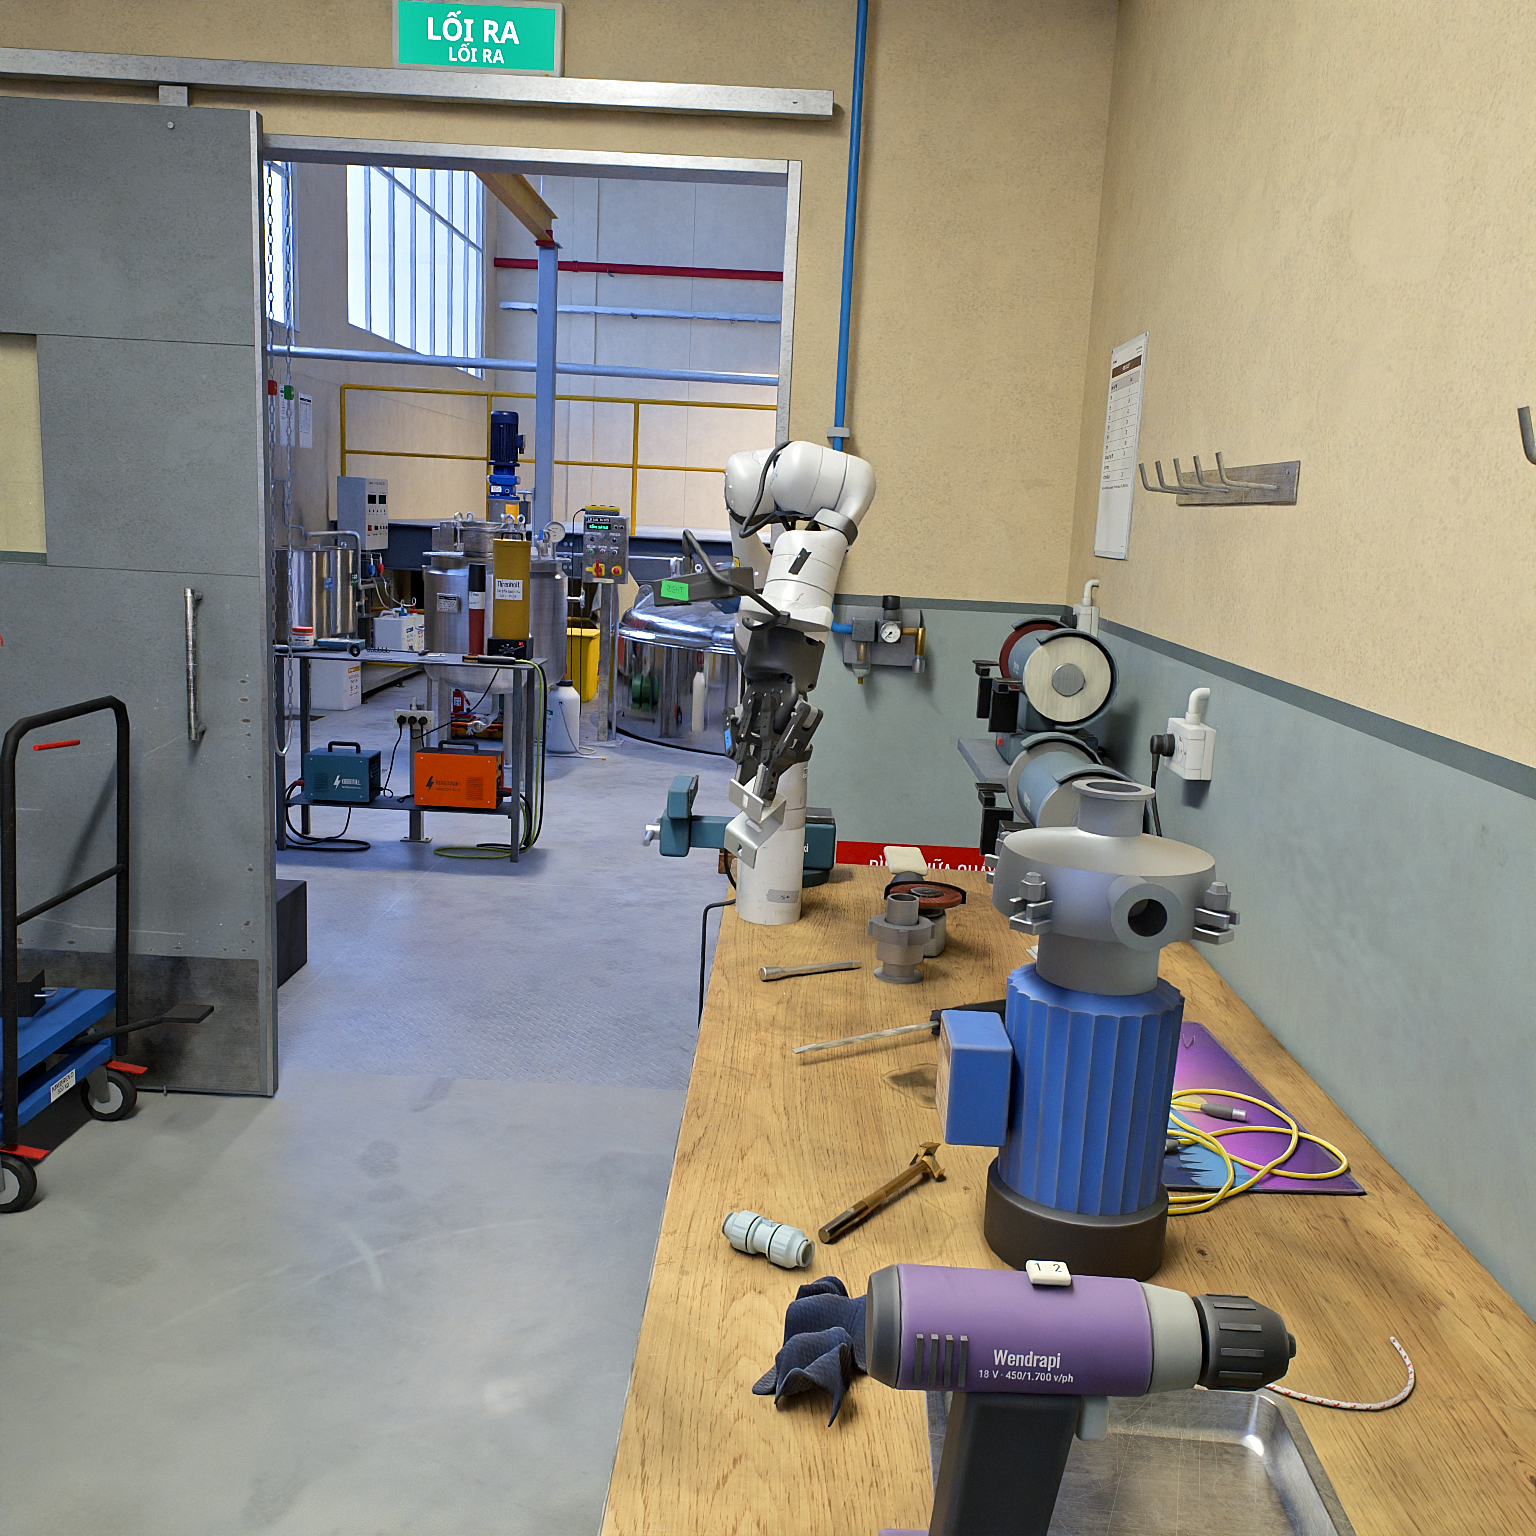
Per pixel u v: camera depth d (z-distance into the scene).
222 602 3.215
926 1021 1.705
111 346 3.120
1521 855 1.185
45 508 3.186
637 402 11.558
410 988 4.243
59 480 3.174
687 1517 0.851
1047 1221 1.124
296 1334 2.489
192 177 3.054
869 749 3.311
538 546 7.023
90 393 3.139
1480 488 1.292
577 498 17.891
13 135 3.047
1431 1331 1.093
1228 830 1.964
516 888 5.385
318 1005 4.068
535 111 3.078
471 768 5.713
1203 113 2.298
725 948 1.949
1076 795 2.030
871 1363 0.684
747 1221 1.147
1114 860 1.077
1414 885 1.381
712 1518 0.852
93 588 3.216
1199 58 2.342
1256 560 1.908
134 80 3.023
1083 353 3.143
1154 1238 1.140
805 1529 0.846
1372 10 1.613
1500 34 1.306
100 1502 2.065
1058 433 3.175
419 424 14.322
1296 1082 1.574
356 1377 2.377
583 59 3.057
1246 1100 1.505
